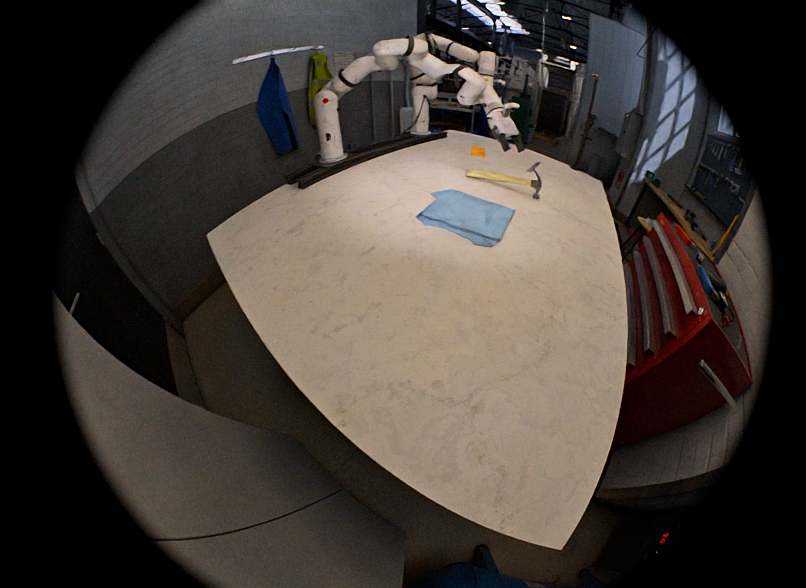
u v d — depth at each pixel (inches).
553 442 8.79
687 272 11.38
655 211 71.33
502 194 26.42
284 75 37.37
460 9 276.56
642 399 15.81
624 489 13.69
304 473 21.45
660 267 17.93
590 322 13.73
